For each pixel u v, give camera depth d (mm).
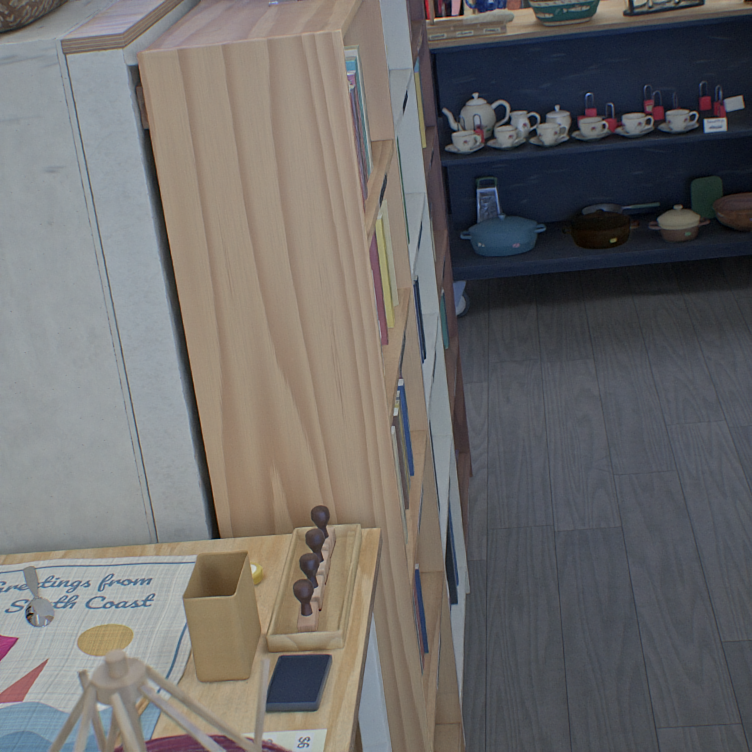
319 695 1847
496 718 3323
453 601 3631
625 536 4008
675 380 4926
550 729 3262
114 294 2194
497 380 5109
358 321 2183
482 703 3382
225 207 2134
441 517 3273
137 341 2219
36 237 2172
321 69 2051
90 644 2046
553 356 5248
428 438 2952
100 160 2121
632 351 5202
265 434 2261
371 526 2304
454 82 5797
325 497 2292
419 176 3442
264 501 2303
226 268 2168
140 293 2190
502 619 3699
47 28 2169
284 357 2212
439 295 3671
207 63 2061
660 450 4461
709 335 5253
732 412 4645
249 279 2172
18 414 2279
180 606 2112
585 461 4453
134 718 1114
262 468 2282
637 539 3985
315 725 1810
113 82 2078
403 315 2696
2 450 2304
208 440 2272
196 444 2299
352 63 2423
